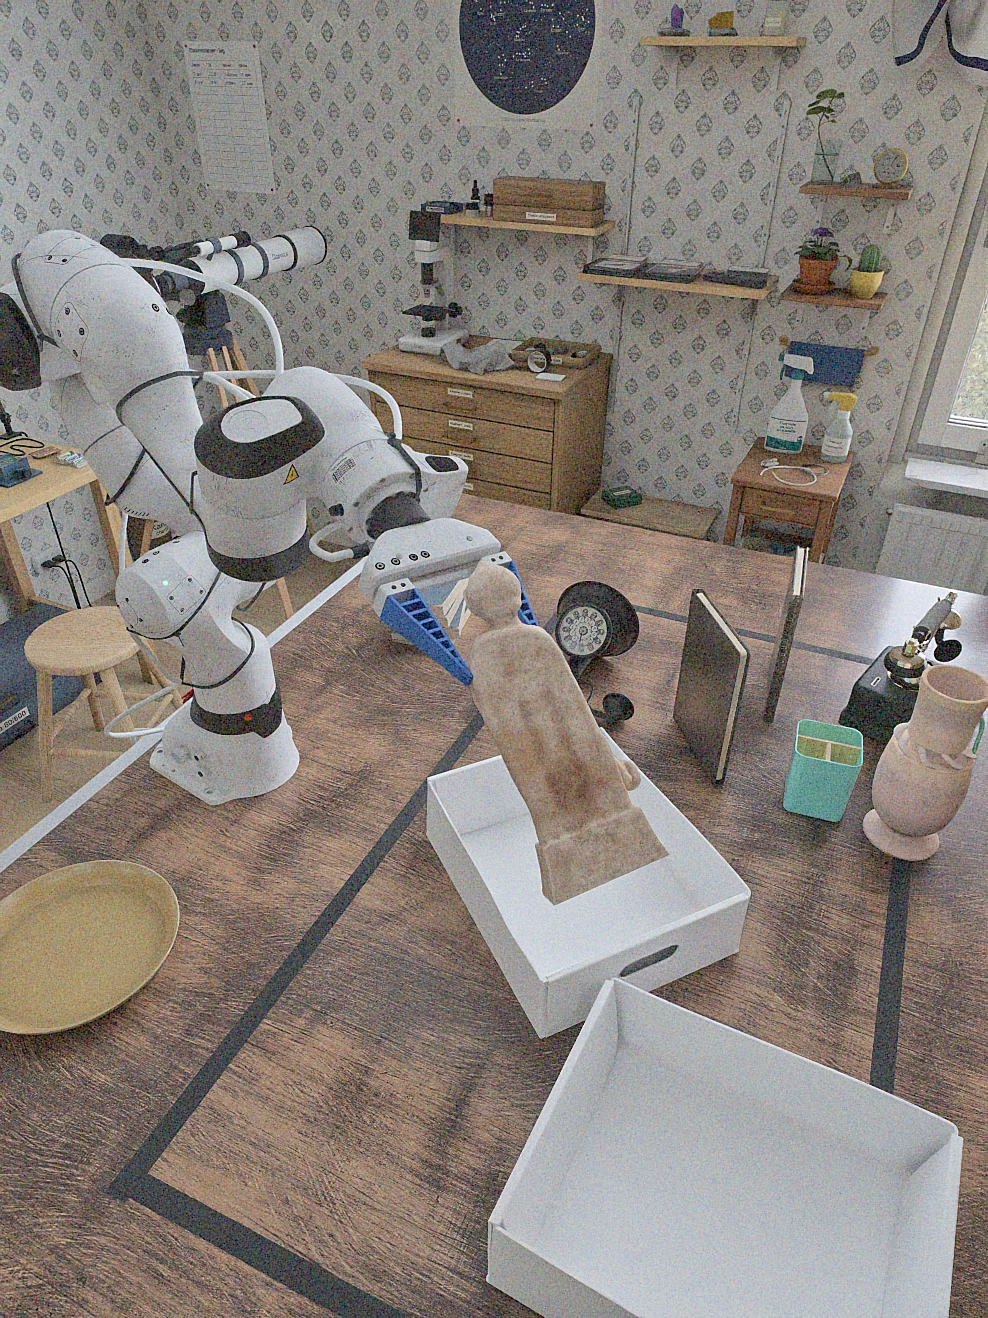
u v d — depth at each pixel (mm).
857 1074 921
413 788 1275
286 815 1228
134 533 3206
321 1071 919
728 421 2669
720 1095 897
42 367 960
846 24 2065
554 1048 943
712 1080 904
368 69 2598
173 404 886
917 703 1084
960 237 2250
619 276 2364
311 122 2758
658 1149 853
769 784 1288
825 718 1418
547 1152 779
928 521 2477
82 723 2649
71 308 827
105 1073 916
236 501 770
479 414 2566
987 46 1930
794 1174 835
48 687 2218
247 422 759
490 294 2792
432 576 756
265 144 2863
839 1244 785
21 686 2546
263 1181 829
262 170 2916
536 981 911
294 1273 766
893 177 2103
